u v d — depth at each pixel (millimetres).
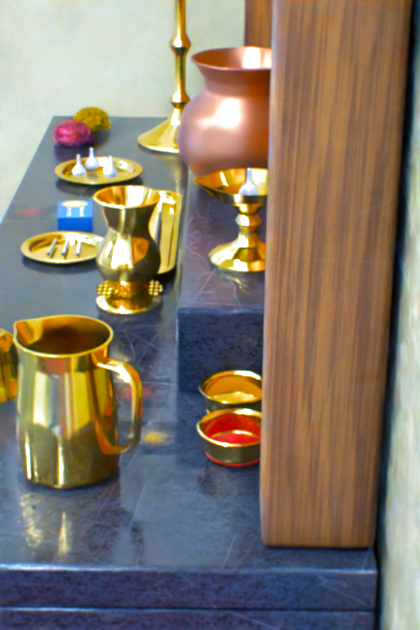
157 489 842
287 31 655
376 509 771
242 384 959
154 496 834
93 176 1476
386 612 760
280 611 771
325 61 661
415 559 652
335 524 770
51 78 1813
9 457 879
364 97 668
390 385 754
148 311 1110
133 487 844
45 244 1266
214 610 772
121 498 831
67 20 1781
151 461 876
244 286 986
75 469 833
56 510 817
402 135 716
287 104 670
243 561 767
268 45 1618
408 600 674
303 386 734
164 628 776
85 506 822
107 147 1592
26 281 1178
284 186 687
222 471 864
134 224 1084
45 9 1775
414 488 658
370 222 695
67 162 1497
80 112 1655
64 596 768
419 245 651
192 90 1818
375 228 696
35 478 840
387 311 716
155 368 1011
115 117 1728
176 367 966
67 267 1211
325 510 766
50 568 761
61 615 773
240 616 772
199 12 1775
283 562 766
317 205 691
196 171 1183
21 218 1341
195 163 1171
